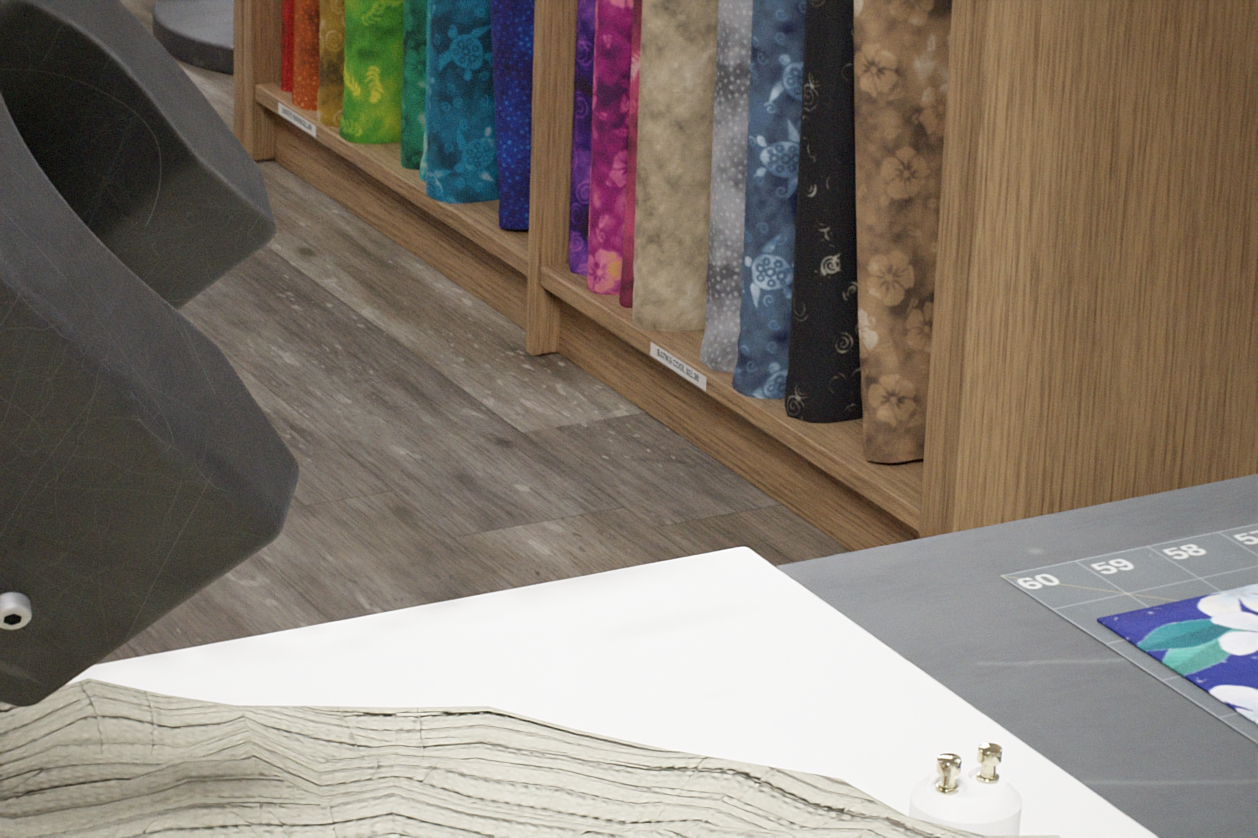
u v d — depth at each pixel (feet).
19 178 1.728
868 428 10.911
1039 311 10.317
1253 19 10.344
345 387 12.328
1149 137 10.302
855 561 3.380
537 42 12.287
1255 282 10.677
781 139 11.126
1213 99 10.370
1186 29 10.238
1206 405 10.743
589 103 12.259
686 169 11.773
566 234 12.559
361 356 12.614
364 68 13.722
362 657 2.911
